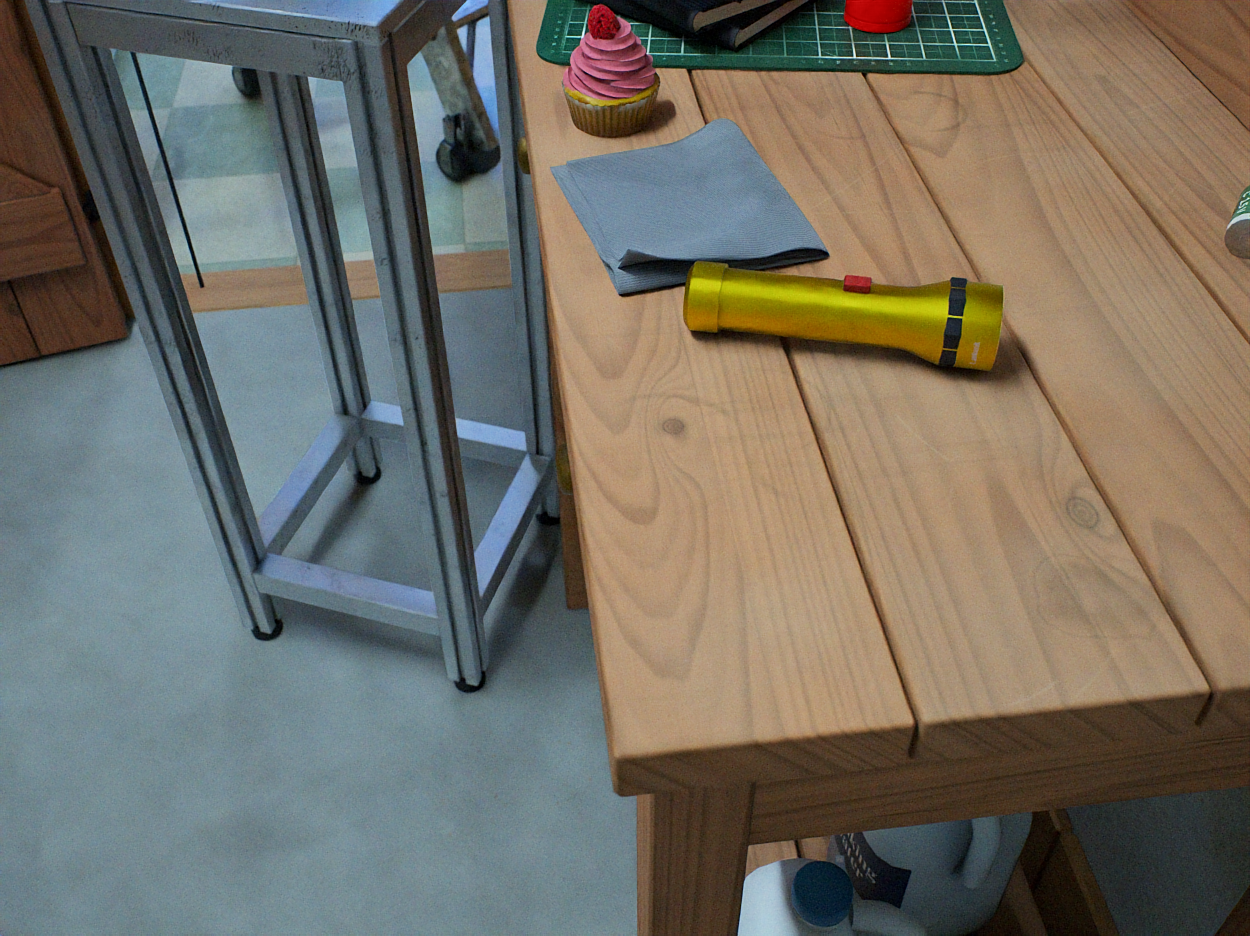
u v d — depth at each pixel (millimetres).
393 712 1535
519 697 1550
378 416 1726
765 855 1217
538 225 788
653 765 492
